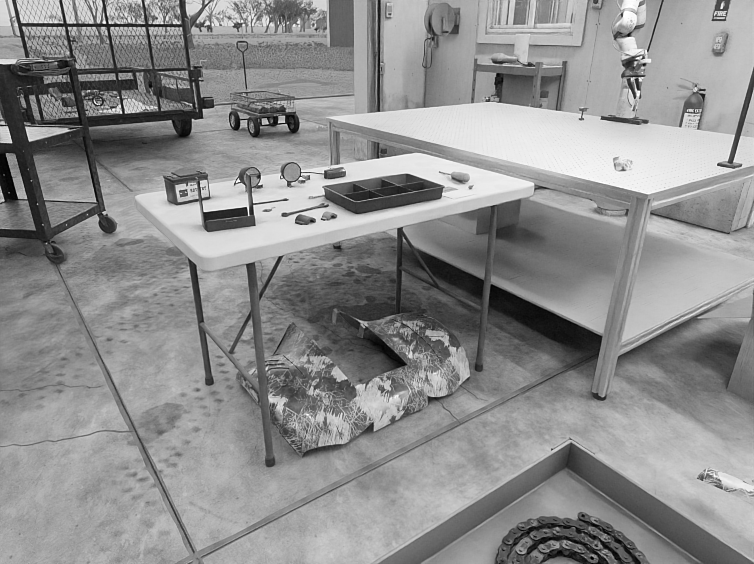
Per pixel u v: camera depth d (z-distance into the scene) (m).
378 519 1.506
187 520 1.501
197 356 2.252
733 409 1.947
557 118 3.040
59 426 1.853
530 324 2.505
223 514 1.520
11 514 1.517
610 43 3.947
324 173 1.927
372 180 1.780
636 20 2.508
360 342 2.356
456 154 2.291
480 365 2.145
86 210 3.383
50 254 3.092
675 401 1.988
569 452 0.652
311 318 2.550
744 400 1.995
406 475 1.654
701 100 3.483
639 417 1.905
